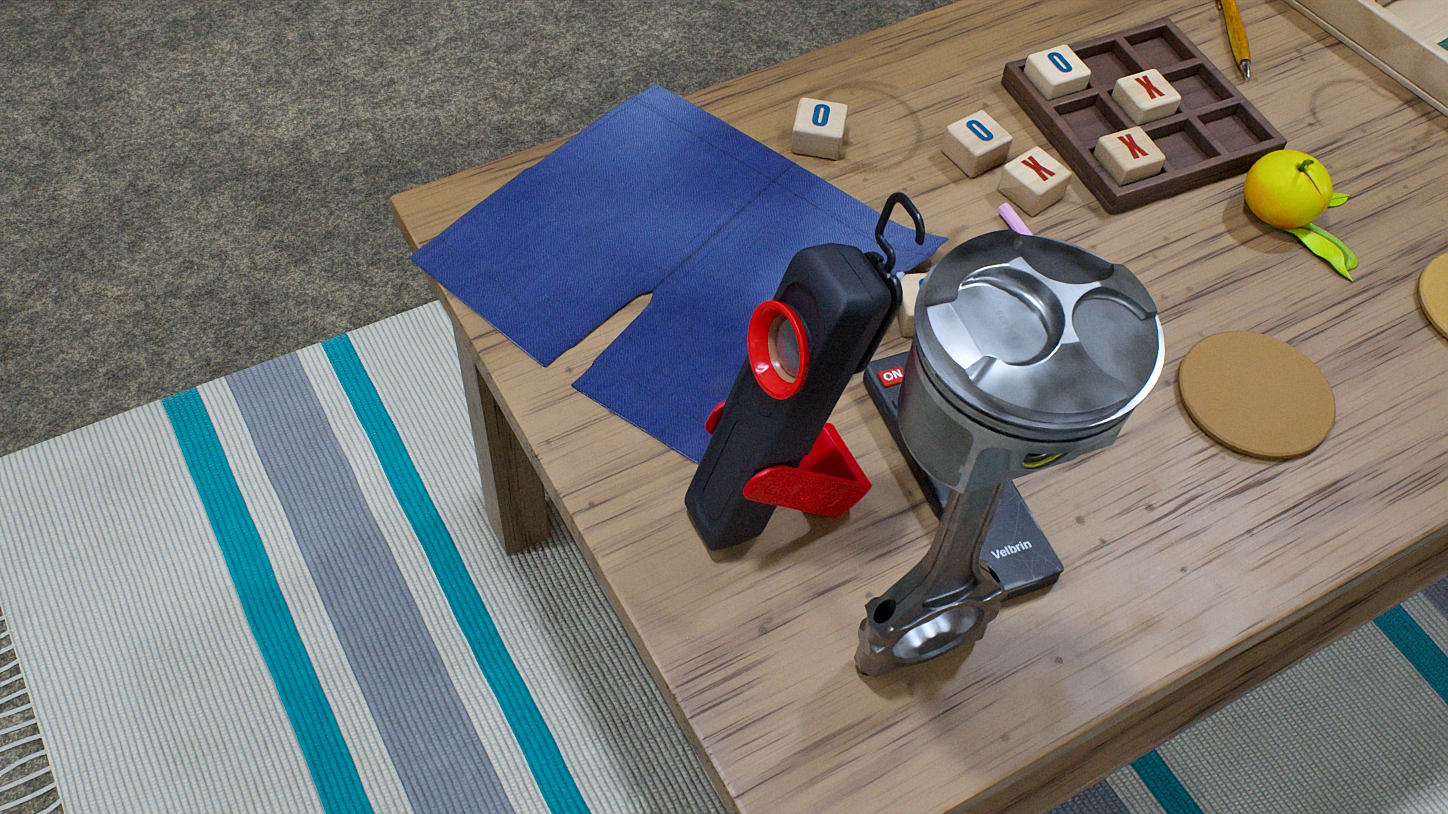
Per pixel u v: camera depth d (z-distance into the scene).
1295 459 0.850
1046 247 0.549
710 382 0.861
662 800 1.142
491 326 0.883
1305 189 0.929
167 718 1.165
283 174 1.553
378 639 1.216
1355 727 1.209
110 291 1.441
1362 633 1.265
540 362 0.865
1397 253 0.958
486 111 1.628
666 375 0.862
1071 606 0.782
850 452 0.809
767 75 1.038
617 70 1.682
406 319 1.431
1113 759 1.045
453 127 1.610
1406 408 0.878
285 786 1.135
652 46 1.711
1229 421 0.856
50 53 1.654
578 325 0.882
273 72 1.652
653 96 1.014
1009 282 0.529
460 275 0.903
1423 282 0.932
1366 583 1.146
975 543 0.663
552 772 1.152
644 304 0.900
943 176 0.983
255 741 1.156
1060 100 1.007
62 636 1.204
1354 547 0.814
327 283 1.461
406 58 1.677
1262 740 1.198
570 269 0.910
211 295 1.444
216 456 1.321
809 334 0.667
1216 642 0.773
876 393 0.850
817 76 1.040
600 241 0.926
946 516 0.637
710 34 1.730
